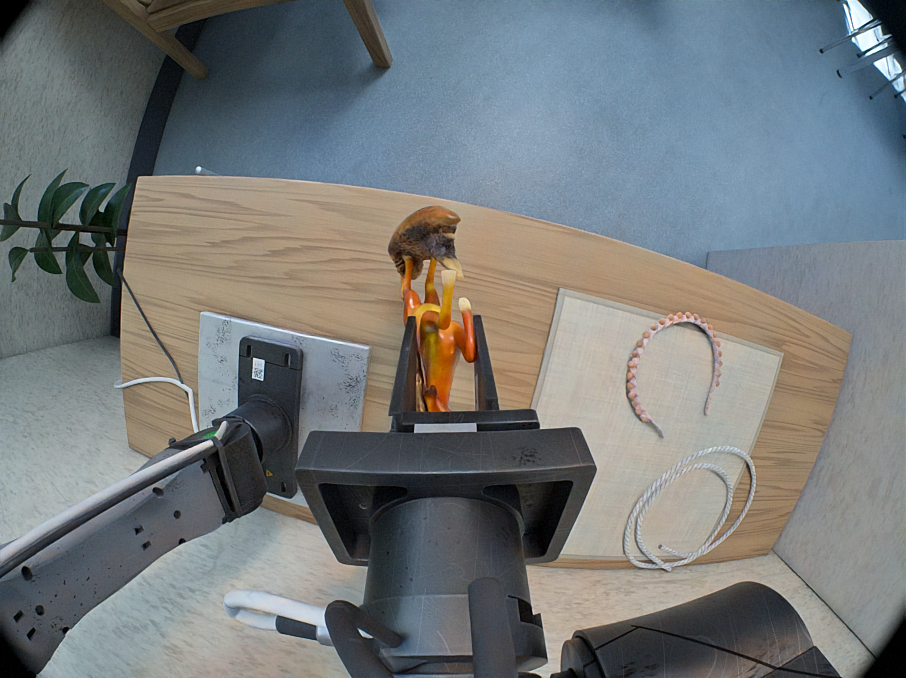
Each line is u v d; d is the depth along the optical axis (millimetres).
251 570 295
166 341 370
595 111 775
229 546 316
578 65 755
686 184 791
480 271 344
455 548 92
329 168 827
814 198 756
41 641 51
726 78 720
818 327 332
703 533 380
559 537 126
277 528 374
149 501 158
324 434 117
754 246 803
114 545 125
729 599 62
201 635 195
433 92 787
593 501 375
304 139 816
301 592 290
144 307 365
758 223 791
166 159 831
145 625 174
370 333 358
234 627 219
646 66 740
